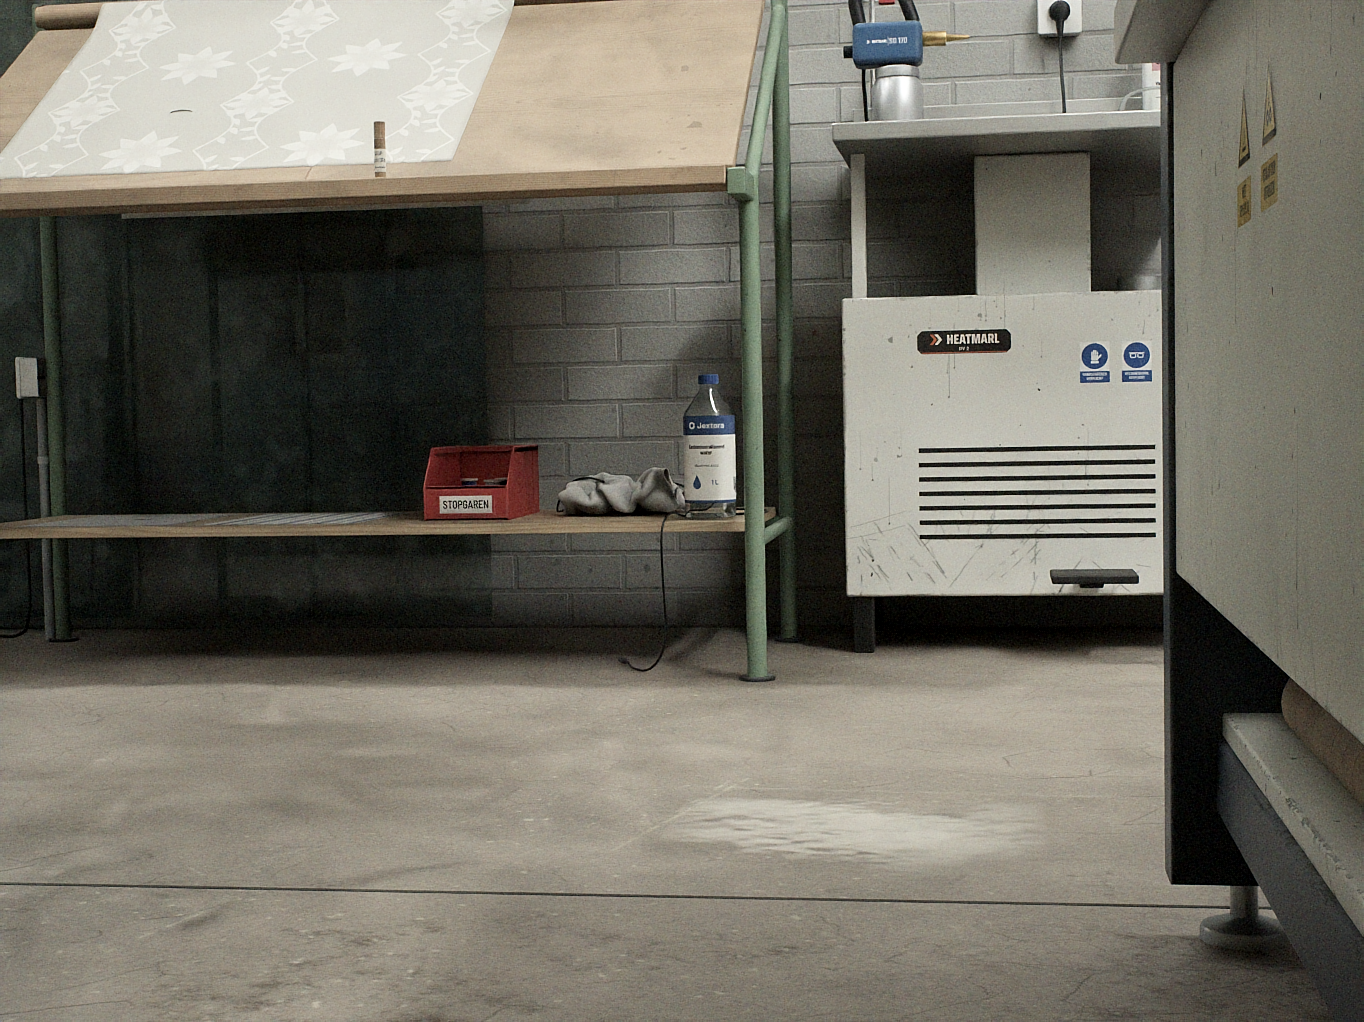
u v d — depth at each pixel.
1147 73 3.538
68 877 1.881
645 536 3.883
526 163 3.134
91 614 4.073
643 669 3.238
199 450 4.016
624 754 2.485
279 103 3.395
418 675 3.263
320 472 3.978
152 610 4.052
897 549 3.408
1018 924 1.645
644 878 1.831
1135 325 3.324
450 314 3.917
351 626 3.987
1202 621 1.548
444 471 3.503
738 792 2.227
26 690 3.177
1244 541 1.130
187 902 1.775
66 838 2.055
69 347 4.046
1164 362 1.572
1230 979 1.479
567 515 3.465
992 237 3.450
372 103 3.356
